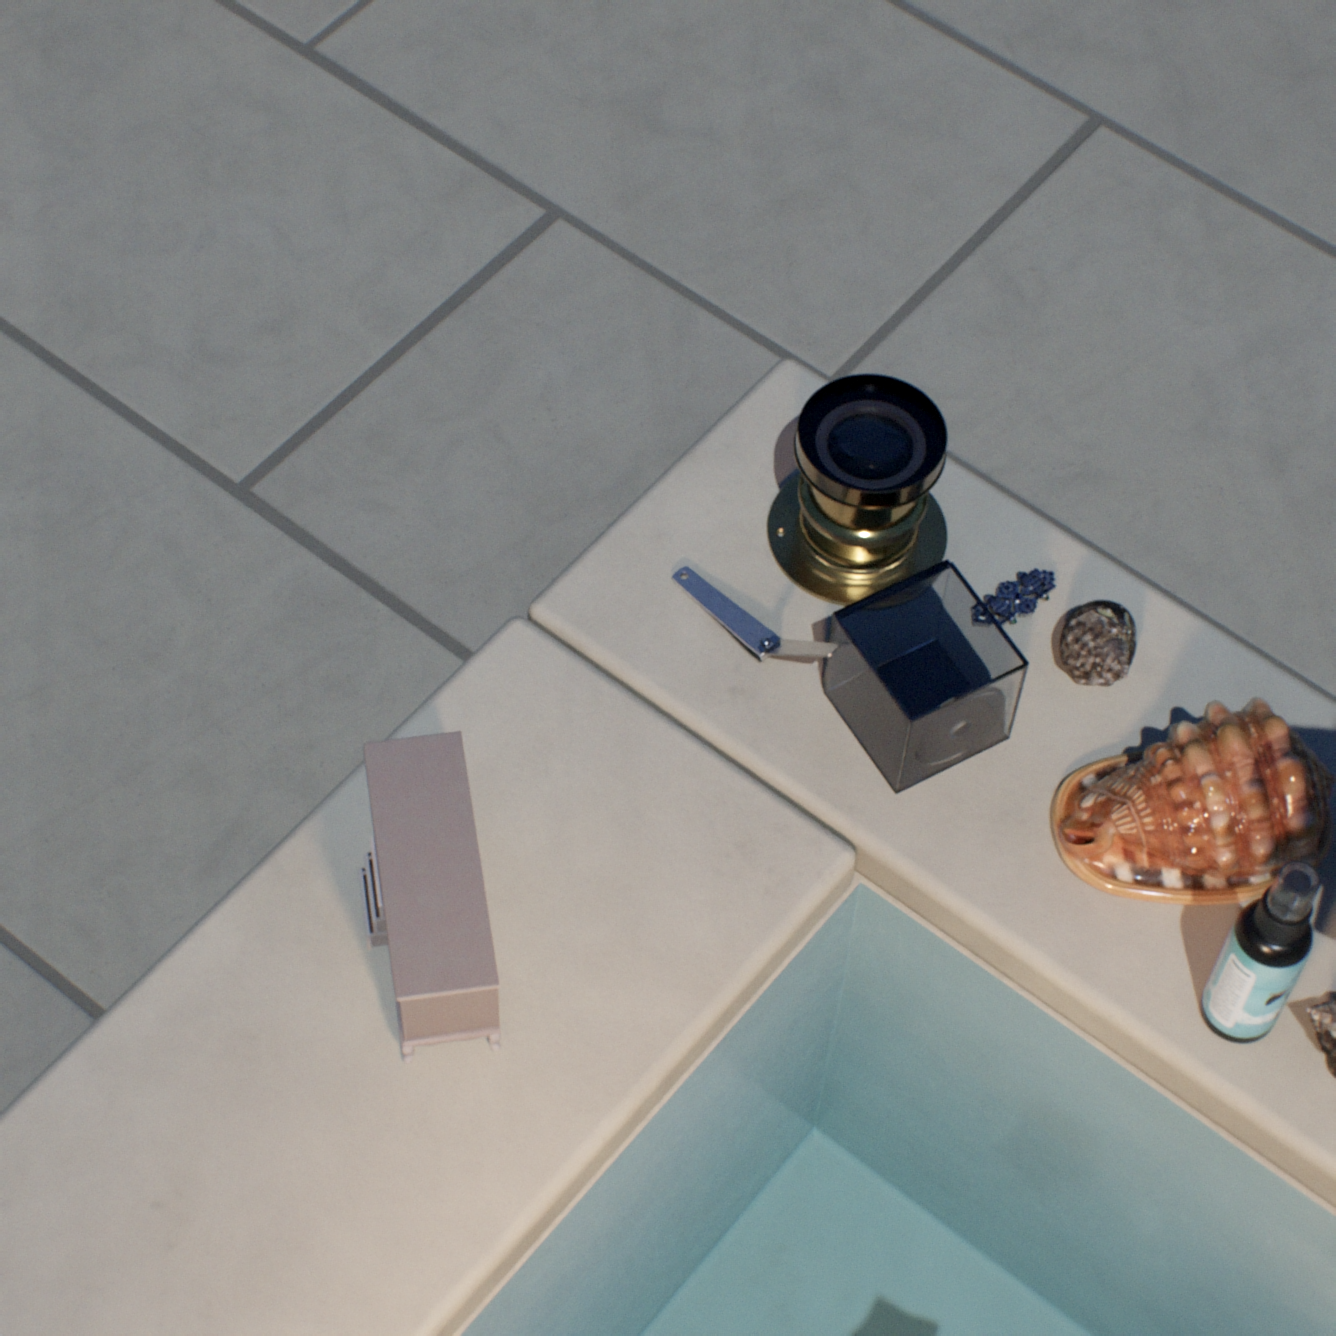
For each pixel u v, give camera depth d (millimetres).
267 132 2473
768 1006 1517
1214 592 2229
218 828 2083
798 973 1530
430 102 2497
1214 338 2374
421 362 2333
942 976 1539
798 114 2503
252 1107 1399
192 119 2479
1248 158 2491
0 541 2221
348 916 1460
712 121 2495
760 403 1656
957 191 2457
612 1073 1415
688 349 2350
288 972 1441
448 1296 1349
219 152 2458
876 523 1544
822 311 2377
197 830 2082
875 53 2548
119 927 2035
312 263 2391
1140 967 1457
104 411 2296
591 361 2340
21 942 2028
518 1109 1403
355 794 1500
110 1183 1375
